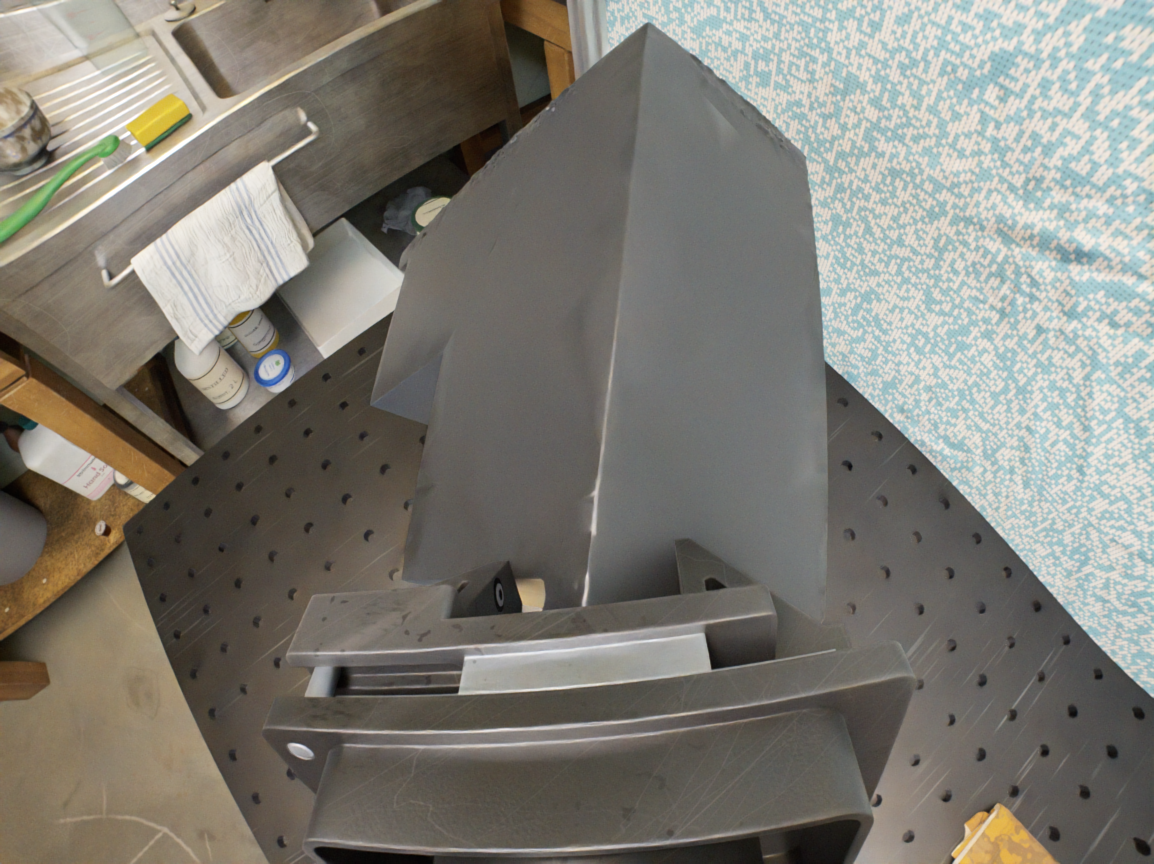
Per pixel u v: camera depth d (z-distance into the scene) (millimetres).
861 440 613
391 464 640
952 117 337
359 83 833
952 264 424
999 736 468
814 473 210
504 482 182
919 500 579
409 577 219
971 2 275
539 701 87
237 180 768
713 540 169
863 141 420
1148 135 250
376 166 982
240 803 490
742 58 460
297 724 87
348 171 950
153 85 816
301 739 88
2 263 631
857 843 72
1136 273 291
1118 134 259
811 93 429
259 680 546
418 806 77
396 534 606
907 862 431
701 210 197
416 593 112
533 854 70
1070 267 328
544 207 220
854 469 600
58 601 1346
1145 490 364
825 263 557
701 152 205
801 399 213
